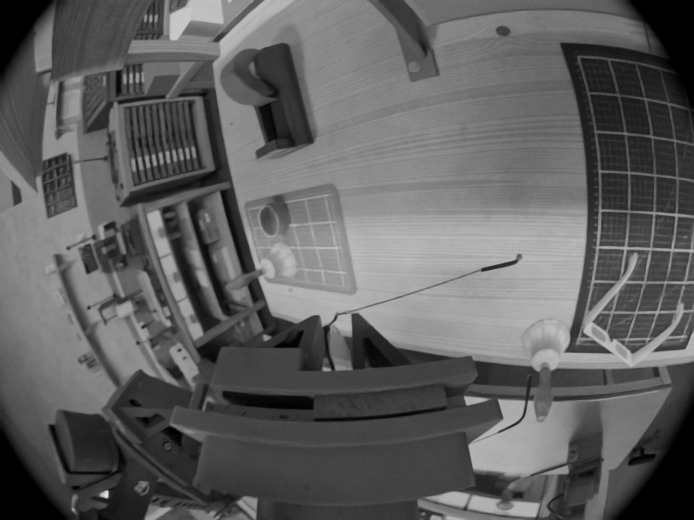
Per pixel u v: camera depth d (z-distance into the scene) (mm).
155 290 1666
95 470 87
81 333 1339
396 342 494
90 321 1553
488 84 251
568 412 341
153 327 2097
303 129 417
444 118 304
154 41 344
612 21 87
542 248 284
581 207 232
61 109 1099
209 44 460
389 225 416
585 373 935
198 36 461
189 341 1845
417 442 58
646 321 184
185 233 2040
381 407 67
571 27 139
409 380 71
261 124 441
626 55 101
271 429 61
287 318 689
